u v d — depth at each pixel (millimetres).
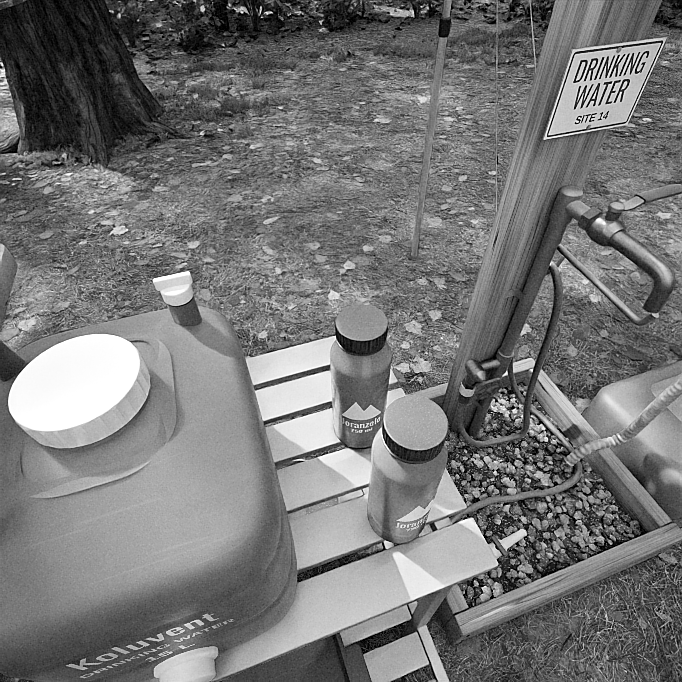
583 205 668
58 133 2742
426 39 4437
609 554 951
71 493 301
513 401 1298
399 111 3150
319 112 3168
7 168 2634
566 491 1118
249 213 2217
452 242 2005
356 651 743
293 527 531
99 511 299
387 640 962
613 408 1161
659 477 1066
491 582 964
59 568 285
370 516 509
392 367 1498
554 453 1192
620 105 618
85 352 341
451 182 2401
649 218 2110
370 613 467
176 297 402
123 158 2698
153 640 330
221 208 2256
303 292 1781
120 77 2686
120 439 321
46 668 305
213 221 2172
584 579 918
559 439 1192
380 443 407
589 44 545
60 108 2632
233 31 4849
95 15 2479
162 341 398
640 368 1472
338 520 536
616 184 2349
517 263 796
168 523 301
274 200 2303
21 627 273
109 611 283
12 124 3129
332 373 511
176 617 313
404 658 767
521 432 1174
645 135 2772
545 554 1016
